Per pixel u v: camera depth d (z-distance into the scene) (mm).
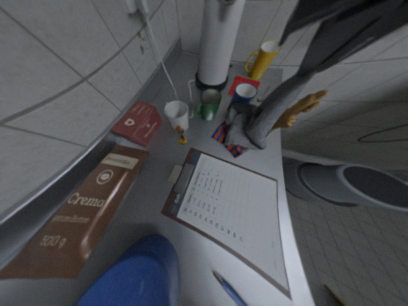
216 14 299
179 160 326
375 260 982
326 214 1068
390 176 832
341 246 991
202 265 232
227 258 237
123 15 300
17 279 238
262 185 295
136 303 168
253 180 300
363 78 557
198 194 280
